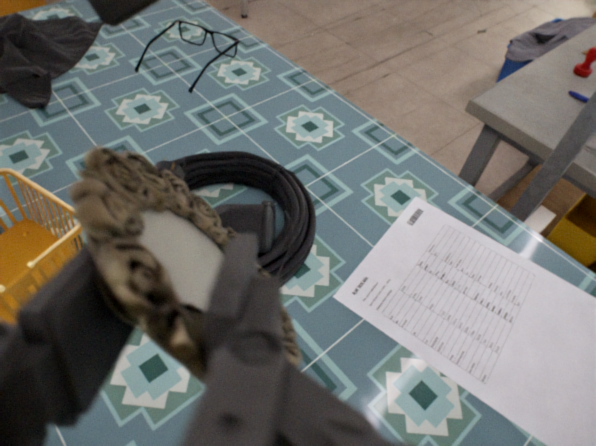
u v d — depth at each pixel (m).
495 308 0.490
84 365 0.094
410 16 2.792
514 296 0.503
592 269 1.271
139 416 0.387
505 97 0.889
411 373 0.434
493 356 0.452
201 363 0.099
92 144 0.614
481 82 2.328
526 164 1.595
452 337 0.463
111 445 0.370
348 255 0.523
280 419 0.068
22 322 0.082
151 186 0.146
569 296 0.509
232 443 0.057
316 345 0.445
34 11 0.855
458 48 2.560
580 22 1.979
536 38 2.052
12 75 0.660
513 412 0.415
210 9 0.914
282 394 0.073
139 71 0.742
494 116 0.849
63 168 0.579
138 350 0.426
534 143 0.811
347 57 2.379
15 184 0.553
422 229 0.559
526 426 0.407
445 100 2.183
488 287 0.508
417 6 2.905
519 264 0.534
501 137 0.904
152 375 0.412
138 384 0.405
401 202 0.588
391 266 0.517
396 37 2.583
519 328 0.476
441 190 0.609
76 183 0.106
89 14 0.862
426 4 2.940
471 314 0.483
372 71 2.305
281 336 0.078
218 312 0.081
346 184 0.602
